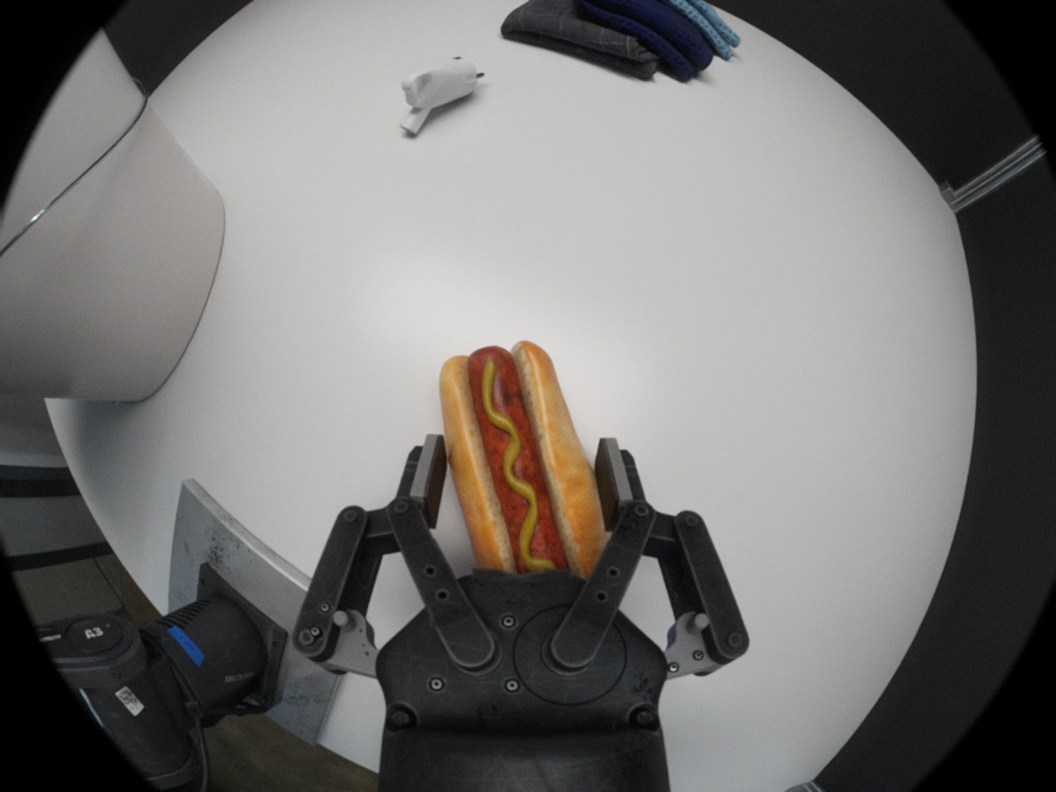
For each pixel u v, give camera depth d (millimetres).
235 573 161
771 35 293
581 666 73
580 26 211
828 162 251
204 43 262
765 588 191
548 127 229
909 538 200
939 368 228
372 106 228
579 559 146
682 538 114
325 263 206
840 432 209
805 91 272
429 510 132
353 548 104
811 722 170
